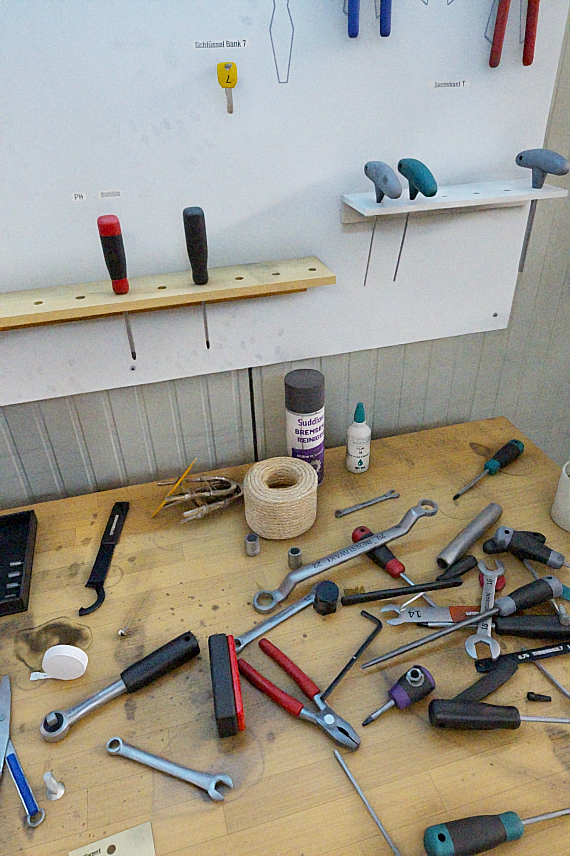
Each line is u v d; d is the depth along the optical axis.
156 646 0.753
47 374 0.856
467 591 0.813
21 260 0.763
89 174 0.731
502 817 0.557
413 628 0.765
